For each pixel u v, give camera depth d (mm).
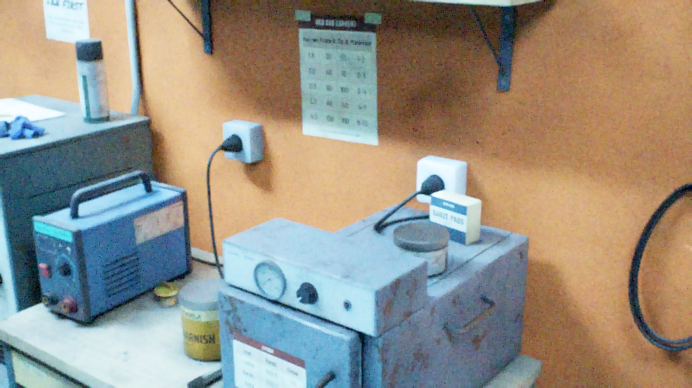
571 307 1483
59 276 1668
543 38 1382
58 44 2236
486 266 1337
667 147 1303
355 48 1625
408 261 1166
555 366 1537
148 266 1789
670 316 1373
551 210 1457
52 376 1615
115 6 2046
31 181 1796
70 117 2038
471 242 1428
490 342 1409
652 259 1366
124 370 1511
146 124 2030
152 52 2006
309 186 1802
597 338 1468
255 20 1771
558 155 1421
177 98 1994
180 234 1857
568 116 1391
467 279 1290
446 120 1541
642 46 1285
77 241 1607
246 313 1230
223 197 1986
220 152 1950
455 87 1511
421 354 1212
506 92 1450
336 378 1143
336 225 1783
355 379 1141
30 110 2099
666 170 1313
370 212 1715
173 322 1693
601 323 1455
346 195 1743
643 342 1415
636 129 1326
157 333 1647
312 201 1808
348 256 1185
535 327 1541
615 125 1345
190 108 1974
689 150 1283
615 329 1441
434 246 1273
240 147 1832
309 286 1148
